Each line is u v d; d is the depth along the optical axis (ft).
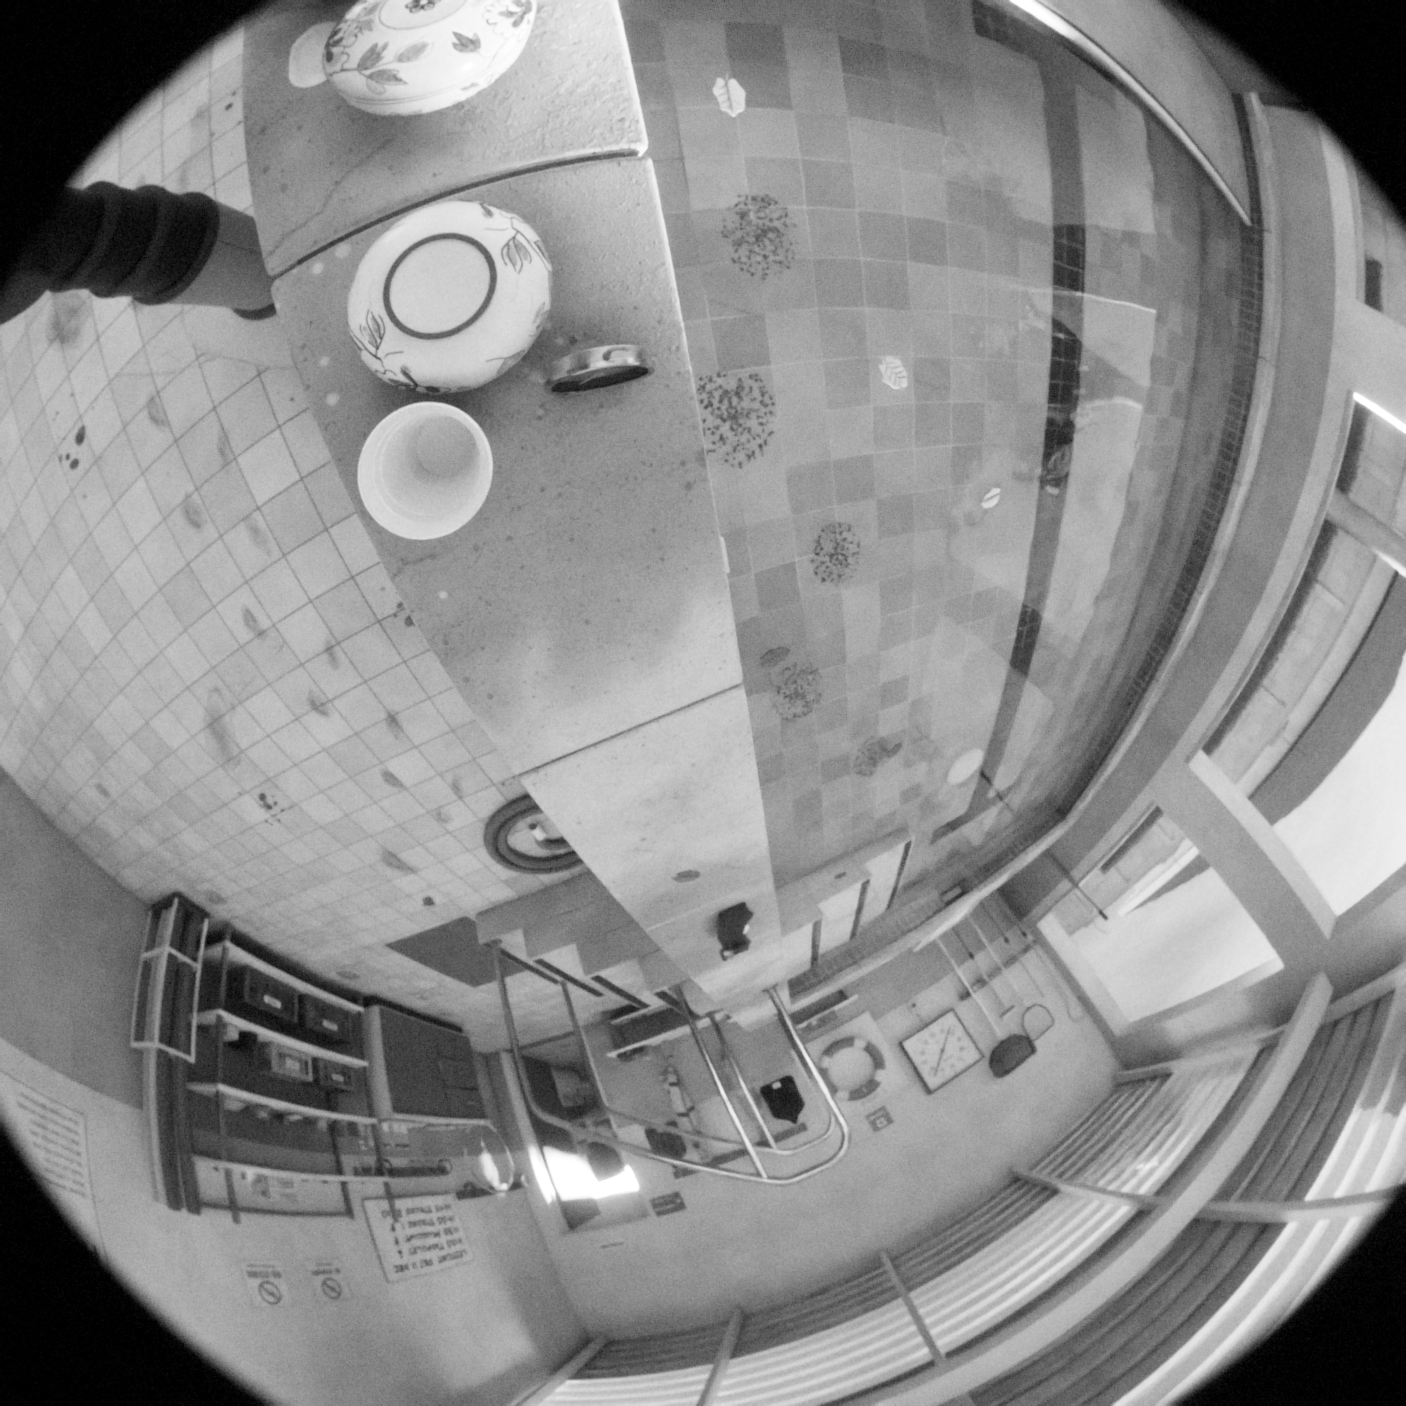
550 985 9.629
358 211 0.448
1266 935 4.253
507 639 1.346
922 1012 11.687
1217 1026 5.169
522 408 0.963
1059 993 10.829
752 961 4.414
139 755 2.638
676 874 2.614
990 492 2.293
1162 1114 4.782
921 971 12.612
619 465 1.162
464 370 0.670
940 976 12.351
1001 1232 4.871
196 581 2.364
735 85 0.658
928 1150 8.599
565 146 0.540
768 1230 7.624
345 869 5.040
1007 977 11.423
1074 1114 7.921
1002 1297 2.640
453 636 1.261
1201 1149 2.726
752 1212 8.109
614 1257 7.091
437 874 5.826
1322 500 2.326
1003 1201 6.216
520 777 1.725
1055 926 11.883
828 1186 8.416
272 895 4.685
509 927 6.516
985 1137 8.399
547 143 0.519
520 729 1.570
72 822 2.110
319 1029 5.489
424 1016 8.641
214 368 1.533
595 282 0.821
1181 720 6.109
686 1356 3.675
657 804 2.133
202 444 1.816
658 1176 9.144
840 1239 7.091
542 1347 3.422
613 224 0.730
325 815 4.422
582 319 0.874
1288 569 3.286
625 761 1.878
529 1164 9.331
